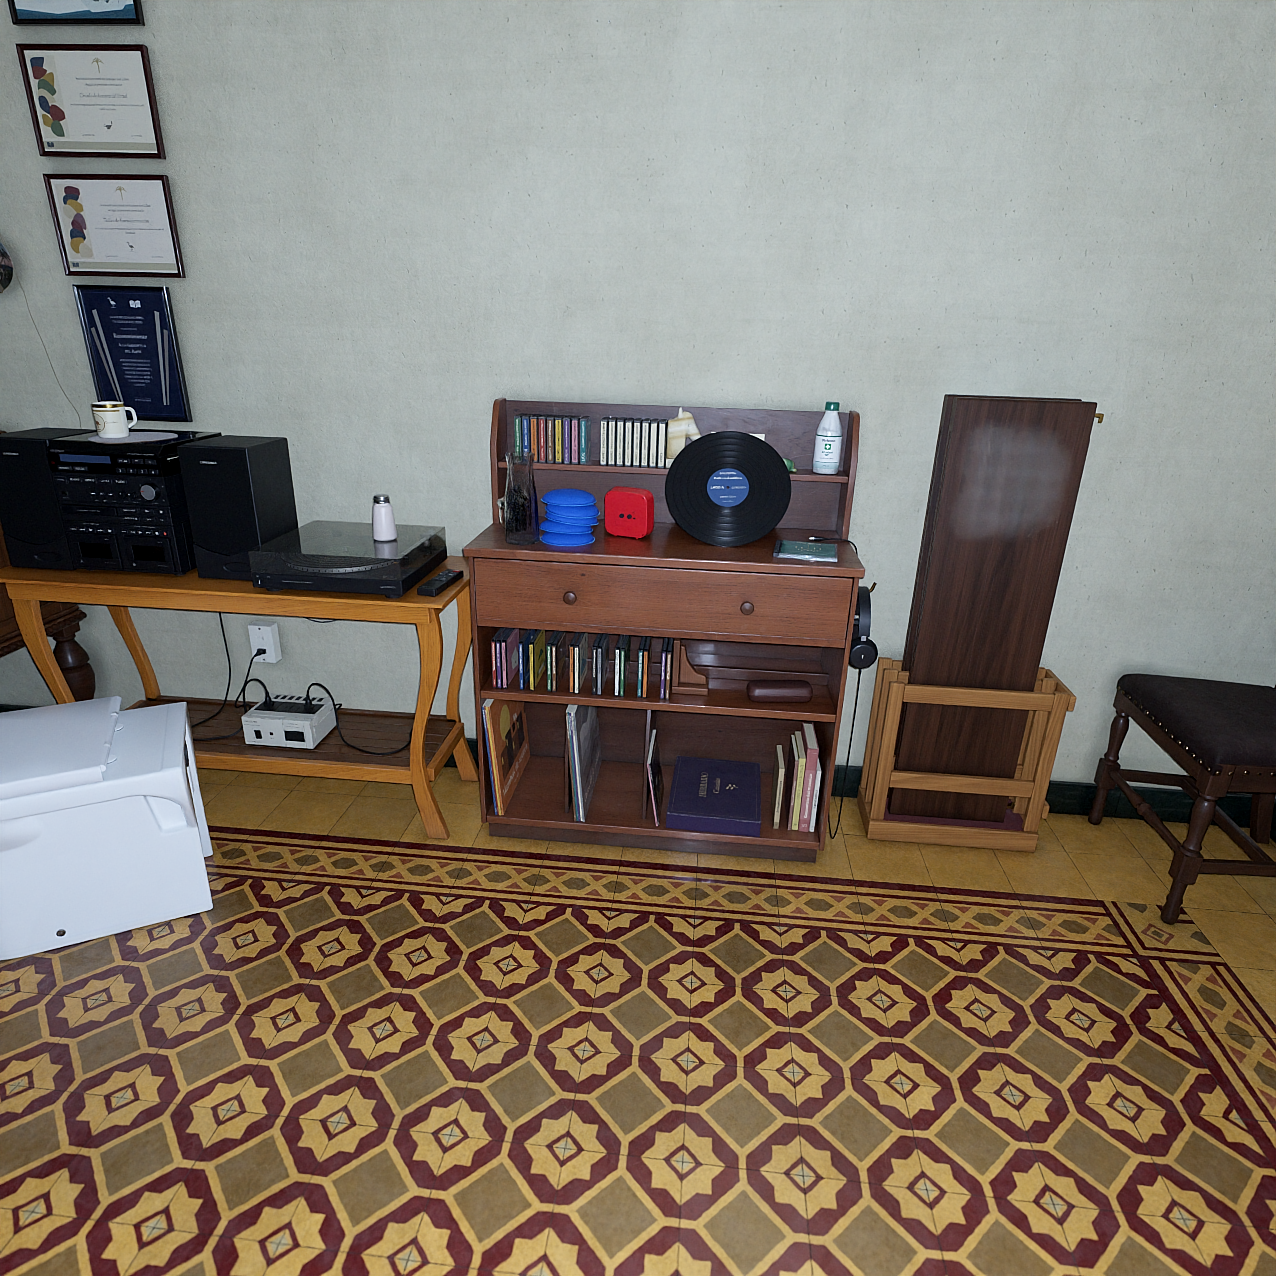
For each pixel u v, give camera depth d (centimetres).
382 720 232.9
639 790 224.4
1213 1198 129.4
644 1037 155.7
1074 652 216.9
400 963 171.8
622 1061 150.5
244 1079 144.8
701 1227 123.1
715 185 185.9
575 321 199.4
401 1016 158.8
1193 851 182.1
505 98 183.8
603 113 183.0
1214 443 195.0
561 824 209.4
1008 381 194.6
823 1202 127.1
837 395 199.6
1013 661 200.3
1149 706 200.3
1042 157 177.7
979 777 210.6
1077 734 225.2
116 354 212.4
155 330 209.0
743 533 190.5
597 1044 153.9
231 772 241.6
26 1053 148.6
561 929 182.8
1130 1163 134.6
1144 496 200.9
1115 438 196.8
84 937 174.9
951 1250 121.0
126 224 200.5
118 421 193.2
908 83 175.3
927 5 170.1
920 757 212.2
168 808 177.9
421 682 197.2
